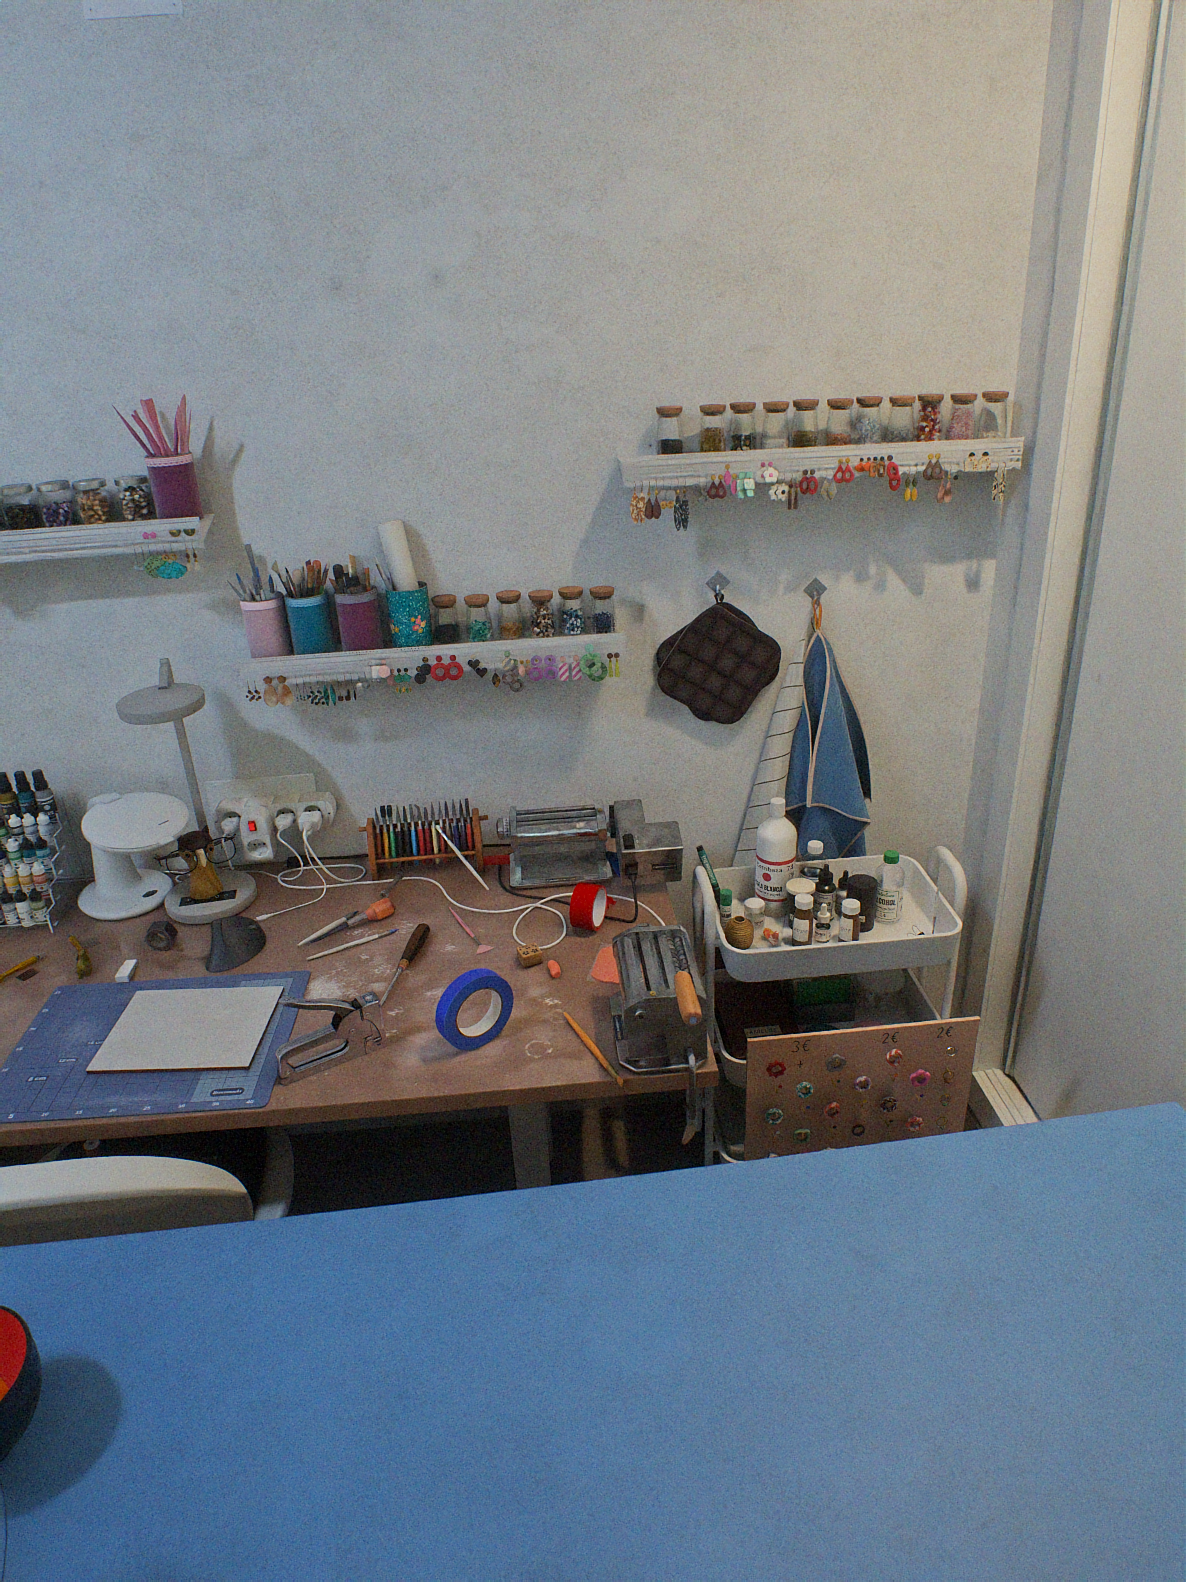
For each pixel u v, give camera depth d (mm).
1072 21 1539
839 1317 1059
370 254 1665
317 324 1703
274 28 1520
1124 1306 1050
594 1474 924
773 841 1938
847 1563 844
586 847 2071
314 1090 1477
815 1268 1116
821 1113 1766
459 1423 973
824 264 1729
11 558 1724
